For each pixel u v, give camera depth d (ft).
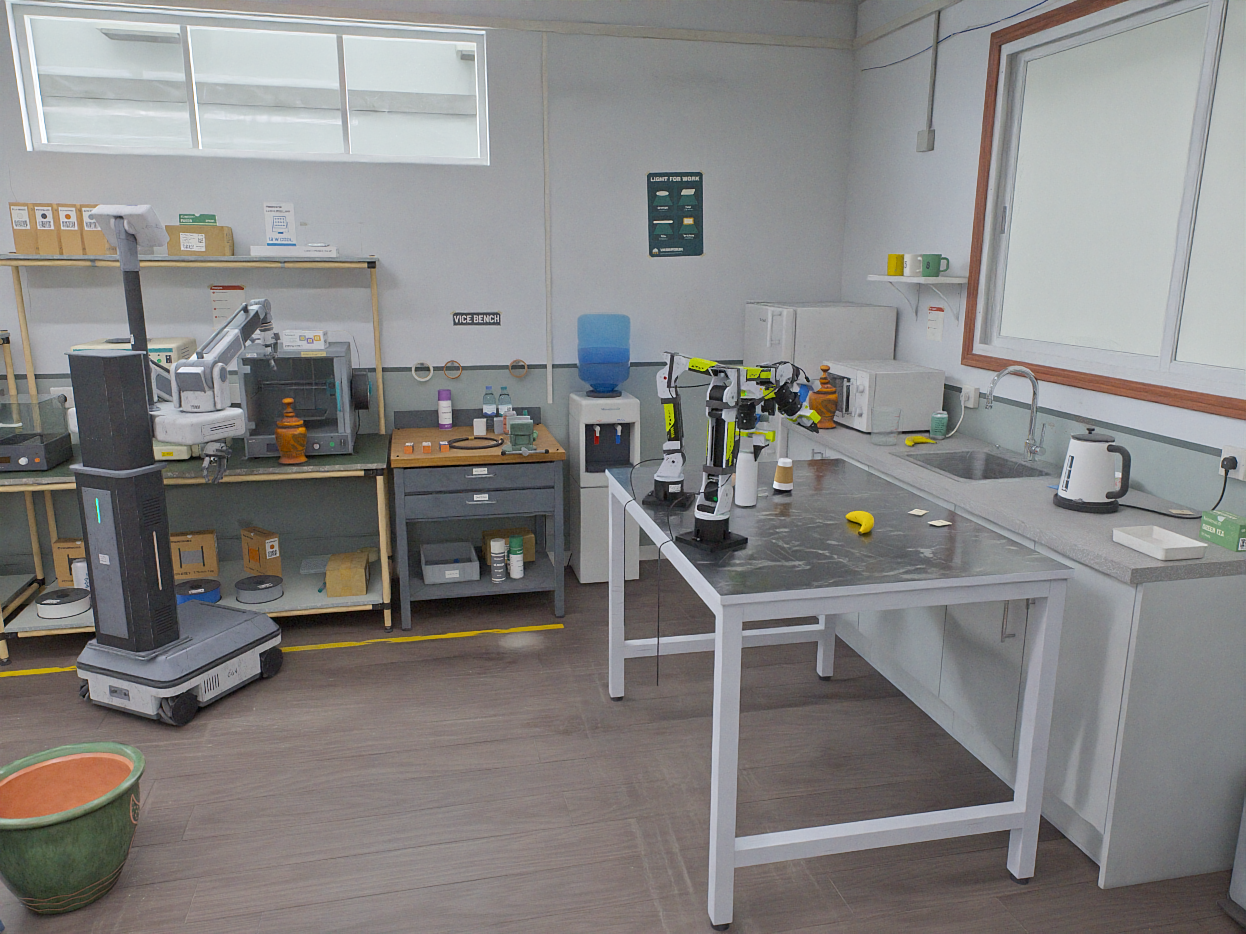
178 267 14.288
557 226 15.426
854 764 10.268
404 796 9.623
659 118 15.411
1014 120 12.157
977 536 8.536
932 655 10.829
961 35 12.923
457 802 9.520
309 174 14.409
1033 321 12.010
